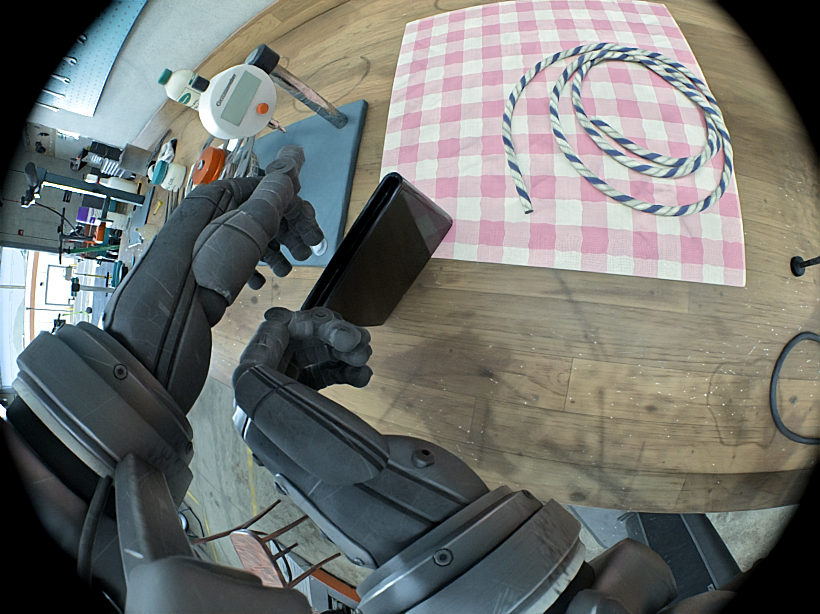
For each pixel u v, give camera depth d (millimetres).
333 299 192
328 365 150
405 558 50
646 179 183
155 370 61
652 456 173
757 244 137
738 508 122
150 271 68
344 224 301
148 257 72
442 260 257
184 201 88
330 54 347
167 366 64
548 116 218
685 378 167
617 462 185
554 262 217
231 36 395
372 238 182
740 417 138
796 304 115
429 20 276
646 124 179
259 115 179
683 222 170
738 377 144
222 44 412
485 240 241
